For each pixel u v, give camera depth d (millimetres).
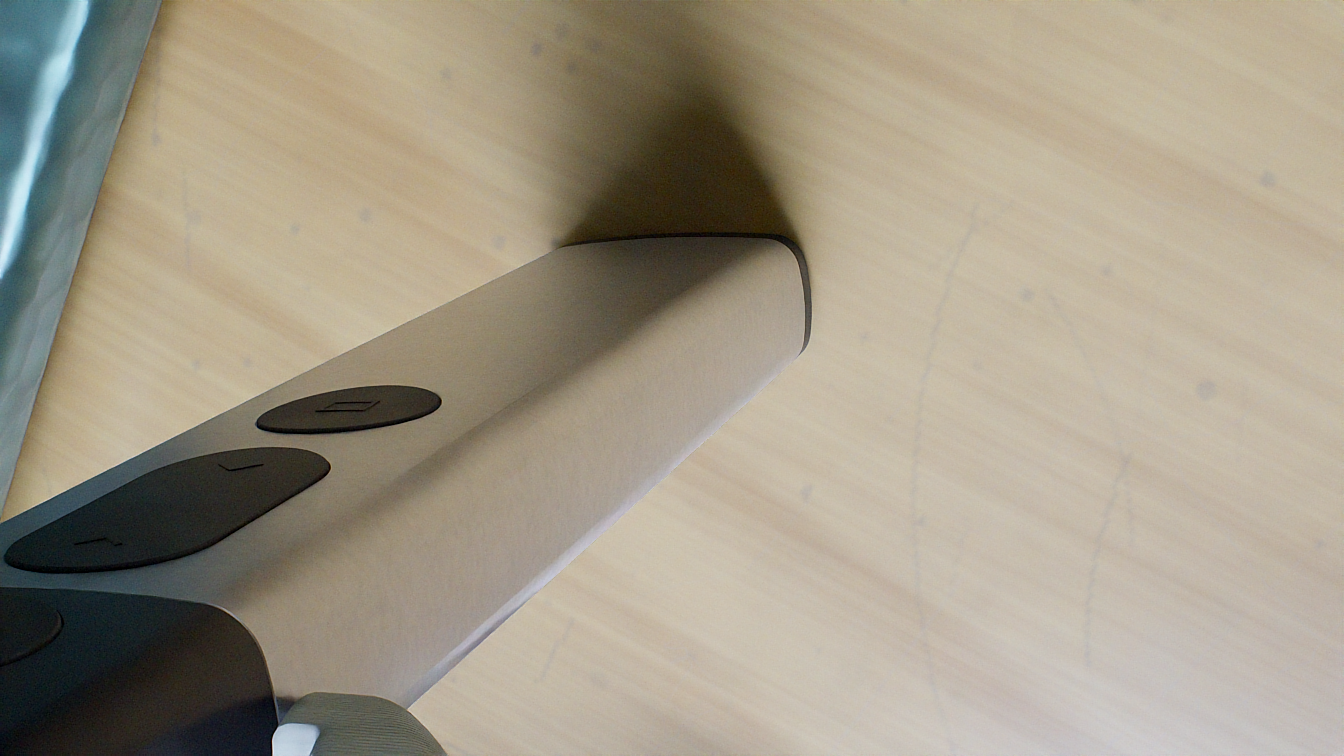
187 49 213
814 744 209
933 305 196
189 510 112
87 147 202
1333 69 181
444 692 221
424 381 142
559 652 216
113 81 201
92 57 196
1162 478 193
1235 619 194
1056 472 196
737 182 199
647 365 153
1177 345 190
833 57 194
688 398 161
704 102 198
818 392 201
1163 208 188
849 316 199
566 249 200
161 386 223
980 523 199
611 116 201
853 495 203
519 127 204
